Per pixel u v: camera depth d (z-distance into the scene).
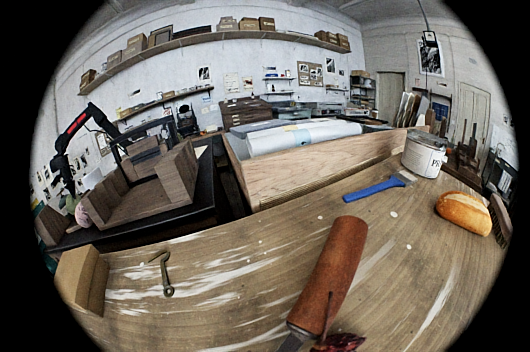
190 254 0.148
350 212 0.189
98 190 0.176
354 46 2.624
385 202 0.192
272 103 2.631
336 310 0.070
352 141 0.283
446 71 0.924
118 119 1.328
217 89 2.144
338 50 2.448
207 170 0.374
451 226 0.101
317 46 2.354
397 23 1.237
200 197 0.261
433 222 0.126
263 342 0.065
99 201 0.159
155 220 0.203
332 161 0.281
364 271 0.110
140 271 0.111
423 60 1.350
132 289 0.083
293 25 1.939
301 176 0.263
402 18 0.973
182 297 0.096
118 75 1.075
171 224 0.211
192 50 1.589
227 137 0.740
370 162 0.356
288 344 0.055
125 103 1.423
